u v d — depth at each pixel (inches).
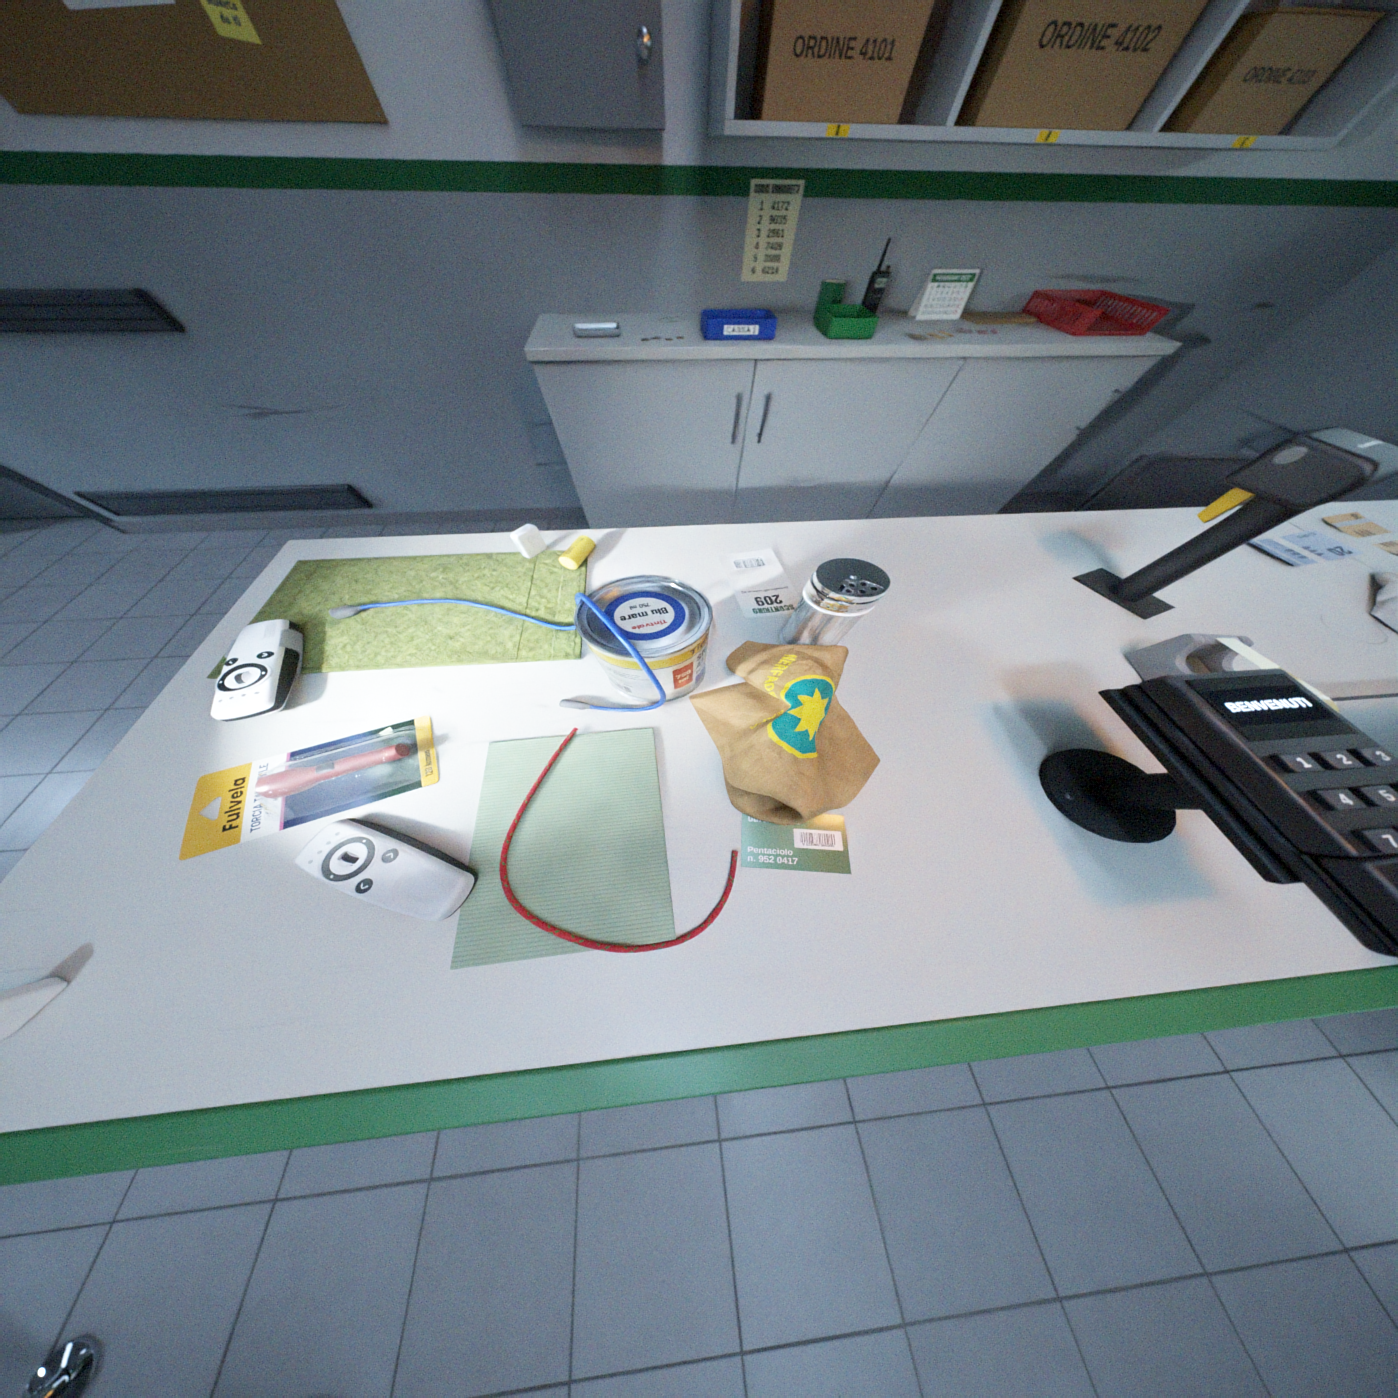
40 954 9.04
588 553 17.50
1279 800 7.21
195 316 42.73
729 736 12.34
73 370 46.64
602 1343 23.64
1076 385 45.30
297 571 17.02
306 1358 23.20
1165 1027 8.55
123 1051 8.10
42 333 43.11
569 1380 22.93
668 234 39.45
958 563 18.25
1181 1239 26.22
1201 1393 22.95
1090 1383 23.09
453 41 28.82
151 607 60.27
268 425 54.65
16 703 49.73
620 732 12.53
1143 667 14.25
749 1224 26.33
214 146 32.37
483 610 15.72
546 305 44.19
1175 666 13.32
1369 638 15.72
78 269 38.59
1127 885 10.22
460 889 9.29
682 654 9.80
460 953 9.04
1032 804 11.47
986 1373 23.23
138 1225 25.97
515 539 16.38
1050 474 75.13
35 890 9.80
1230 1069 31.19
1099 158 36.79
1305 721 7.96
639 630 9.84
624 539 19.01
